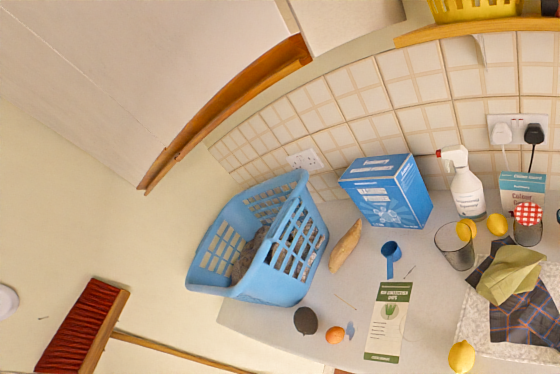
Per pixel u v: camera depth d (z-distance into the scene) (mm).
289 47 123
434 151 606
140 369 242
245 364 727
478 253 617
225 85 127
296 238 528
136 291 255
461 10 194
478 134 553
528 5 266
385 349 516
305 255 626
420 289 582
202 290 367
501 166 643
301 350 524
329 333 497
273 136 491
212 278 518
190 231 454
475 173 673
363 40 311
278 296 497
